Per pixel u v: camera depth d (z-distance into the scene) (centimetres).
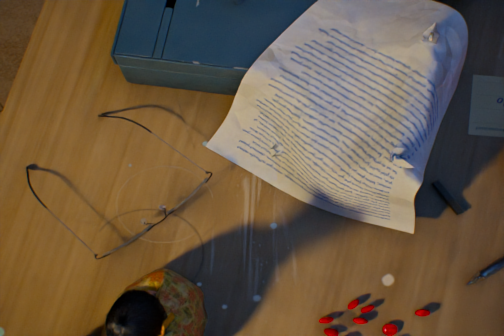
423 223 94.6
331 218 94.9
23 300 92.9
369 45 89.6
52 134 97.6
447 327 91.8
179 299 84.3
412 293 92.7
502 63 99.2
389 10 90.9
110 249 94.2
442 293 92.7
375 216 91.4
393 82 88.2
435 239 94.2
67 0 101.8
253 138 95.5
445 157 96.5
